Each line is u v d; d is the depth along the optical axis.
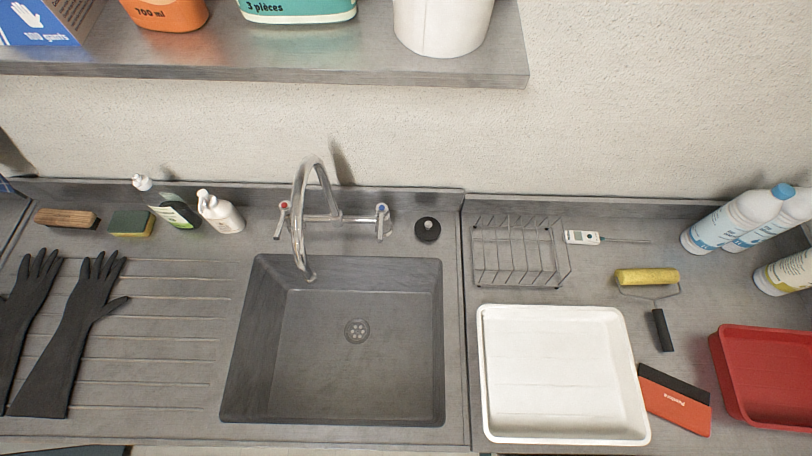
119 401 0.804
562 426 0.793
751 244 0.935
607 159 0.849
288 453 1.532
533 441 0.731
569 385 0.829
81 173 0.947
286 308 1.202
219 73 0.433
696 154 0.826
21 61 0.424
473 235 0.999
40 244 0.966
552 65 0.622
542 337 0.877
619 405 0.814
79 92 0.699
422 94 0.686
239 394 0.890
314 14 0.443
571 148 0.817
